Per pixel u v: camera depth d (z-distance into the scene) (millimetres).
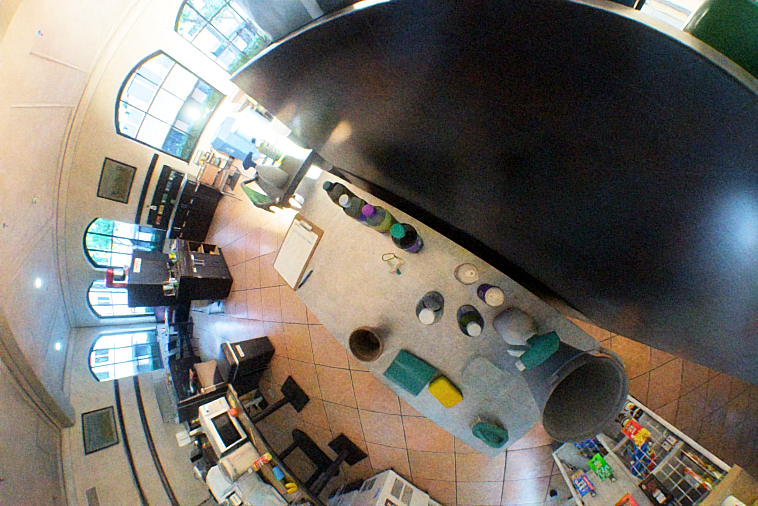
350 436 1248
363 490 894
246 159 570
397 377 493
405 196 473
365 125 217
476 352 429
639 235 63
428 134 163
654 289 70
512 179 141
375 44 84
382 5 53
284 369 1667
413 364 467
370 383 1283
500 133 104
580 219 109
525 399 339
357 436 1224
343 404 1336
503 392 371
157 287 1490
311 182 1033
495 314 429
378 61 99
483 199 217
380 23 66
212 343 2566
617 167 52
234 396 967
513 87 66
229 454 644
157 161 1861
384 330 543
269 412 1174
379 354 438
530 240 219
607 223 85
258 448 801
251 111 1688
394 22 62
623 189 57
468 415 392
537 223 171
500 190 172
